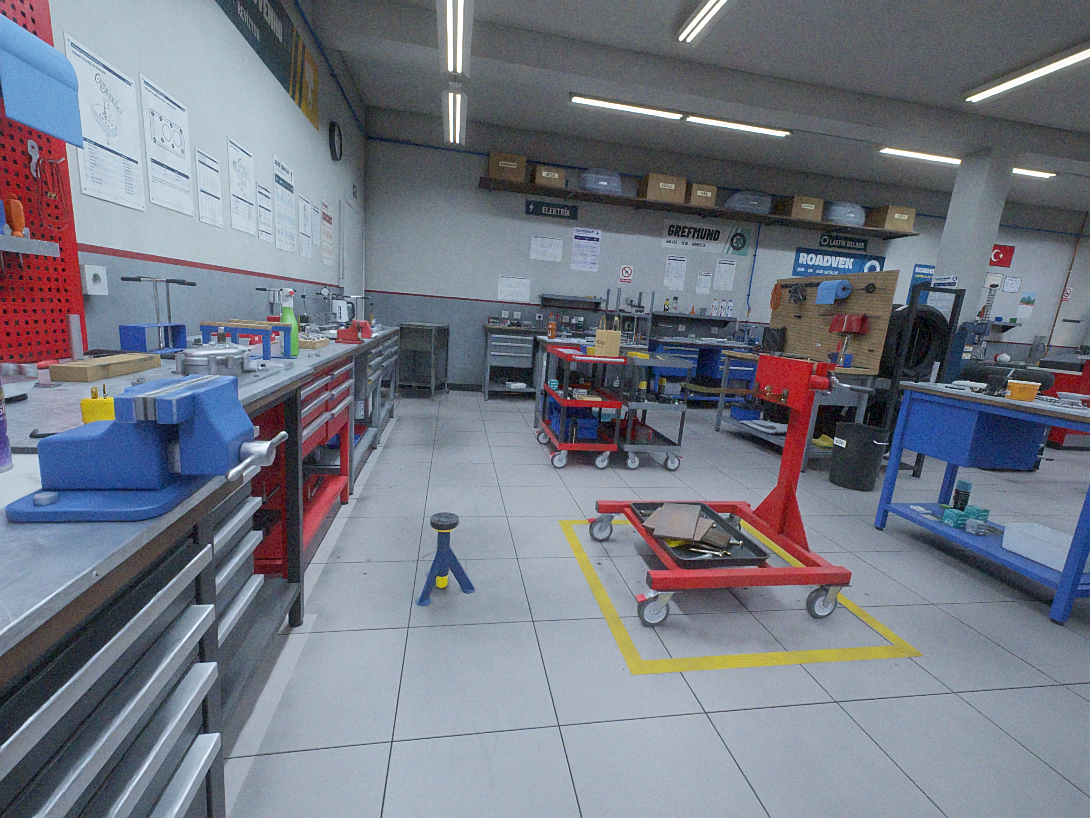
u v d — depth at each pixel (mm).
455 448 3795
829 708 1475
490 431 4399
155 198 1757
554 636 1692
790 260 6812
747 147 5831
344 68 4478
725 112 4355
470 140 5749
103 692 461
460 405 5428
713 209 6033
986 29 3365
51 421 768
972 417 2399
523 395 6380
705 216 6358
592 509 2819
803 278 4622
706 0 3153
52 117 1083
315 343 2183
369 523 2424
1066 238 7576
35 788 386
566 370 3321
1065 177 6100
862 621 1939
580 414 4101
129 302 1643
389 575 1984
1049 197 6934
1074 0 3044
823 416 4378
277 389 1233
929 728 1435
